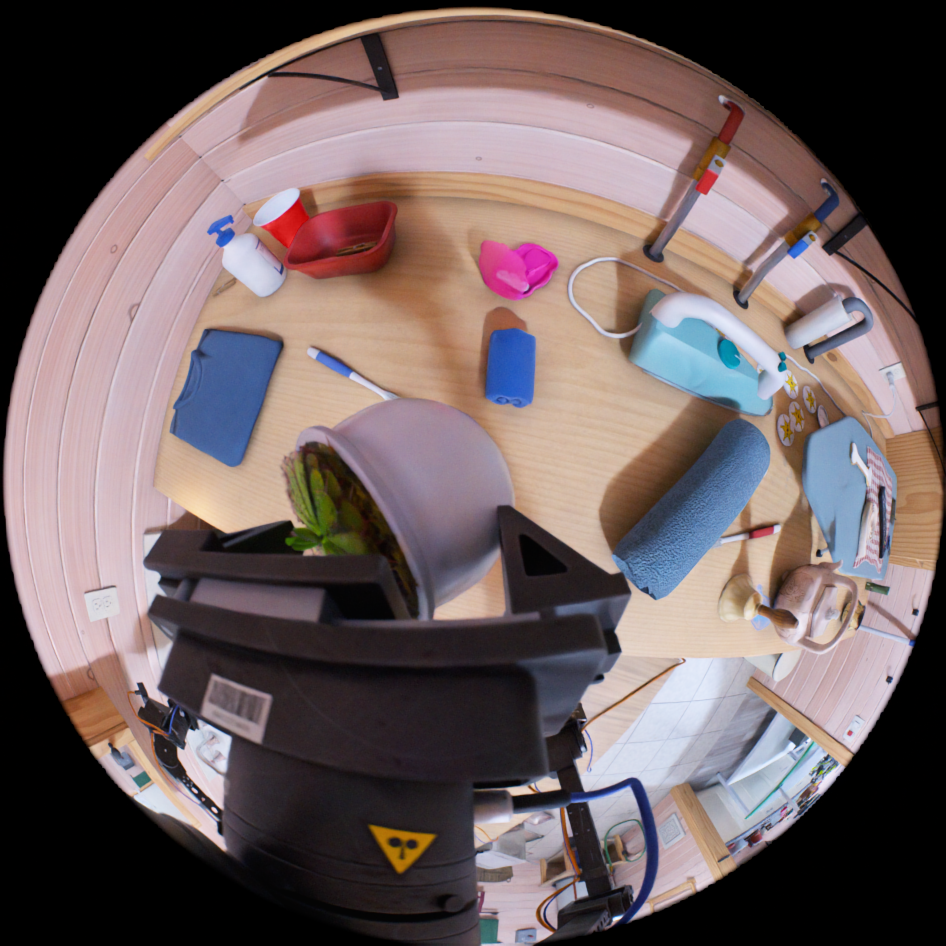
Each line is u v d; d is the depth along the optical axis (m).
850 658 0.423
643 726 1.230
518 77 0.140
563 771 0.359
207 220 0.336
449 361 0.419
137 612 0.390
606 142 0.233
